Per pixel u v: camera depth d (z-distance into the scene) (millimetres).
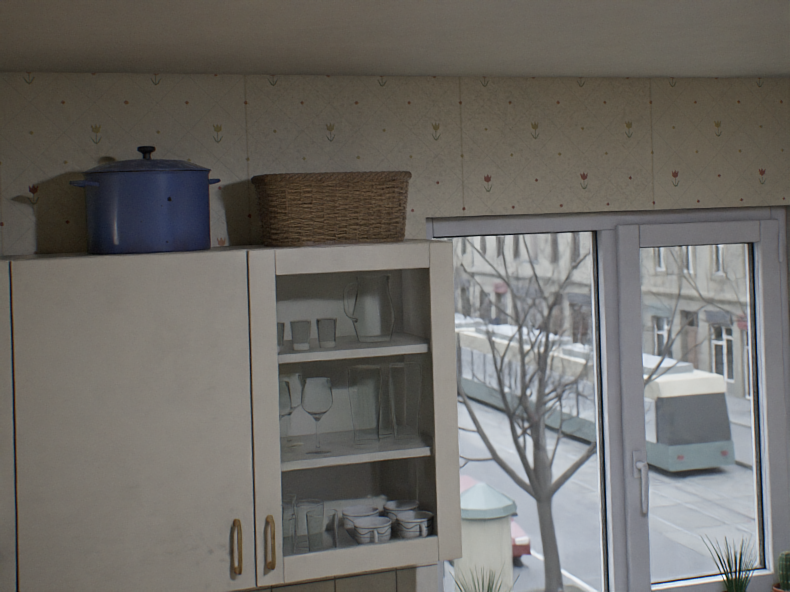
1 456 2424
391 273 3029
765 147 3403
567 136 3200
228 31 2208
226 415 2569
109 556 2492
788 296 3544
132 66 2696
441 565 3182
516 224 3254
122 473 2499
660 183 3293
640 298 3355
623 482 3360
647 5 2056
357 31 2252
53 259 2455
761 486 3523
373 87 3022
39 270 2446
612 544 3350
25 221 2752
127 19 2043
